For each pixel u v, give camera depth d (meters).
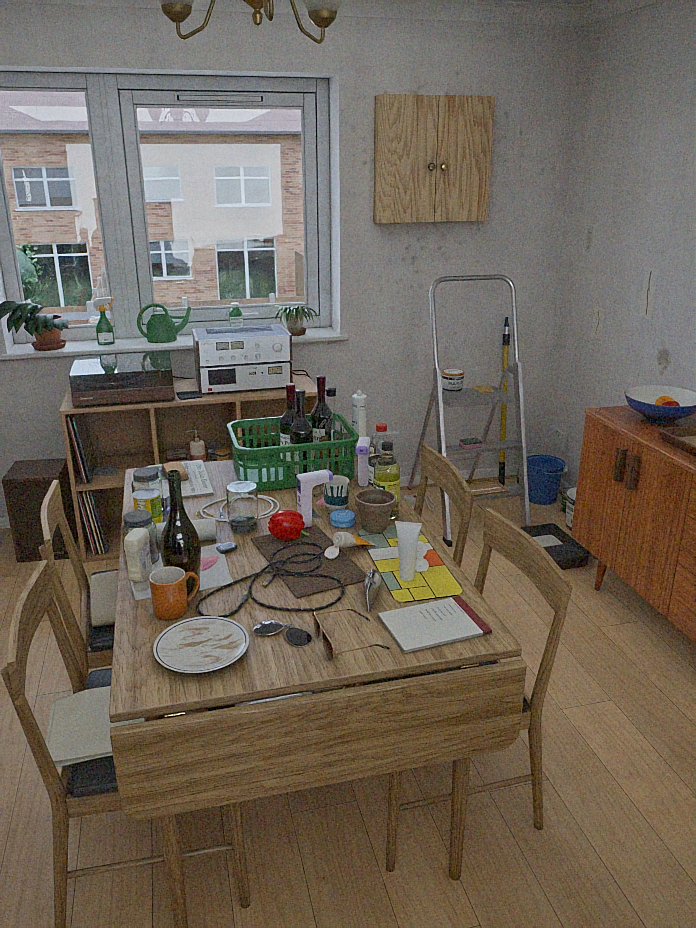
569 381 3.978
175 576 1.723
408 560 1.806
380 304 3.805
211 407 3.708
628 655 2.771
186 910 1.735
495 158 3.680
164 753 1.425
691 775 2.225
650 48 3.112
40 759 1.563
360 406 2.564
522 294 3.974
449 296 3.879
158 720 1.417
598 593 3.172
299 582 1.824
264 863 1.952
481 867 1.937
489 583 3.252
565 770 2.246
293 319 3.745
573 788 2.181
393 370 3.951
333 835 2.032
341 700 1.482
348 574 1.859
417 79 3.463
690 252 2.991
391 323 3.856
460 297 3.896
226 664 1.501
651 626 2.944
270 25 3.239
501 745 1.633
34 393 3.552
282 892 1.873
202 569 1.891
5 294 3.550
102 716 1.807
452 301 3.893
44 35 3.056
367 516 2.041
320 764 1.528
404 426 4.084
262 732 1.463
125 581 1.841
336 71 3.368
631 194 3.323
